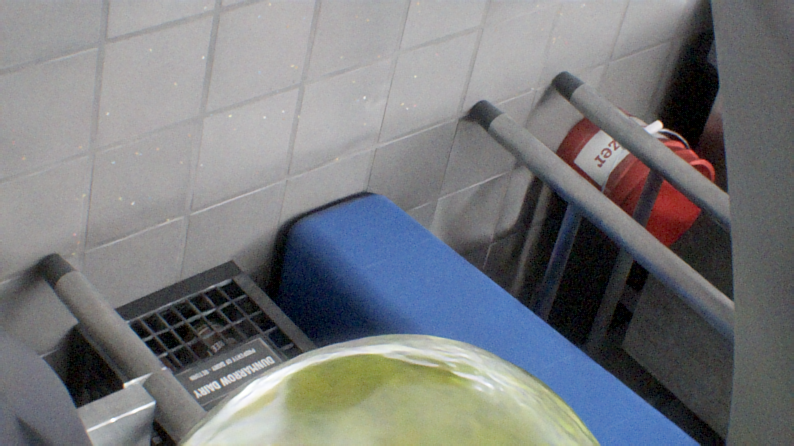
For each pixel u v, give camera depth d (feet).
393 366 0.534
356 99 7.623
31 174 6.560
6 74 6.155
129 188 6.982
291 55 7.139
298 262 7.793
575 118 8.986
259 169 7.474
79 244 6.999
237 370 7.250
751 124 0.187
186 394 6.450
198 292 7.562
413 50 7.684
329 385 0.528
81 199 6.833
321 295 7.715
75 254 7.021
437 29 7.698
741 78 0.185
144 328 7.370
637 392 10.519
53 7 6.103
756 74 0.177
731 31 0.184
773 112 0.174
